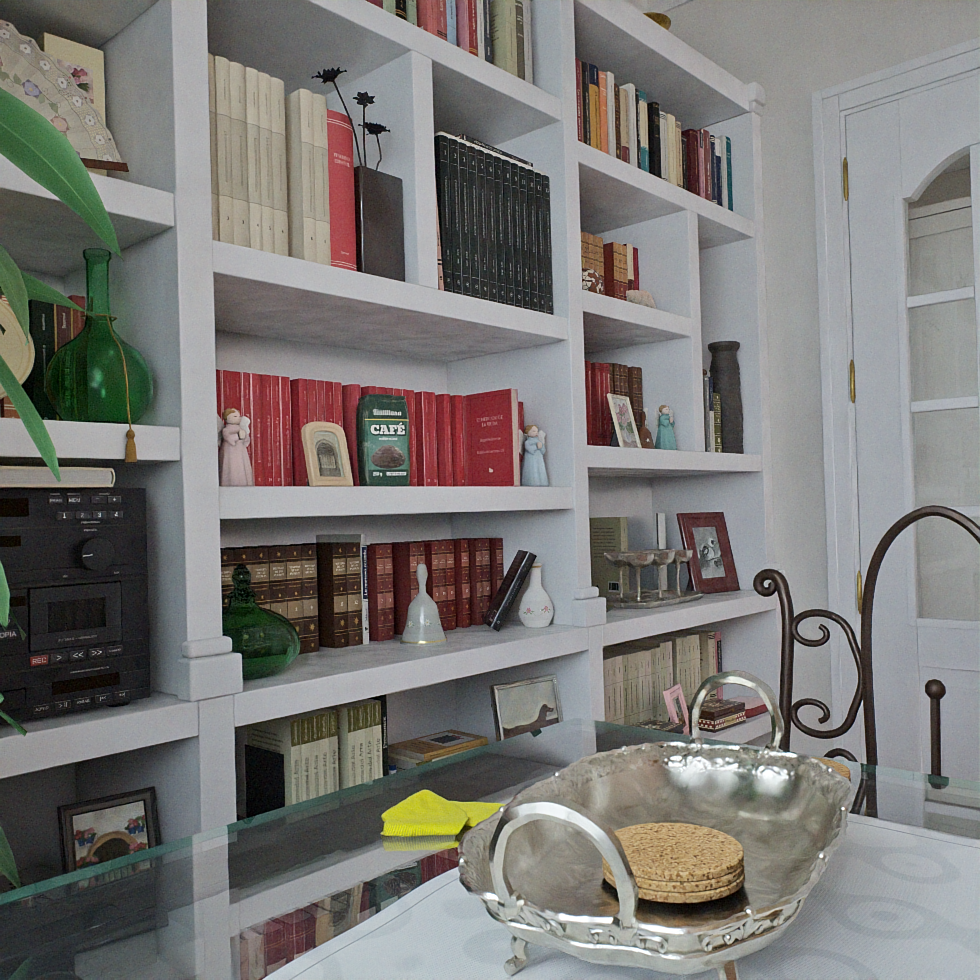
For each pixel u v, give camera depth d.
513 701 1.849
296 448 1.550
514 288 1.830
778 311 2.551
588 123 2.061
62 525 1.142
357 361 1.945
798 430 2.515
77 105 1.275
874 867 0.675
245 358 1.743
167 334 1.273
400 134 1.619
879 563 1.104
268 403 1.494
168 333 1.271
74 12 1.301
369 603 1.765
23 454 1.101
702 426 2.300
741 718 2.360
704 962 0.453
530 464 1.864
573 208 1.918
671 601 2.226
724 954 0.458
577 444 1.904
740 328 2.571
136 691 1.206
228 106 1.360
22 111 0.761
